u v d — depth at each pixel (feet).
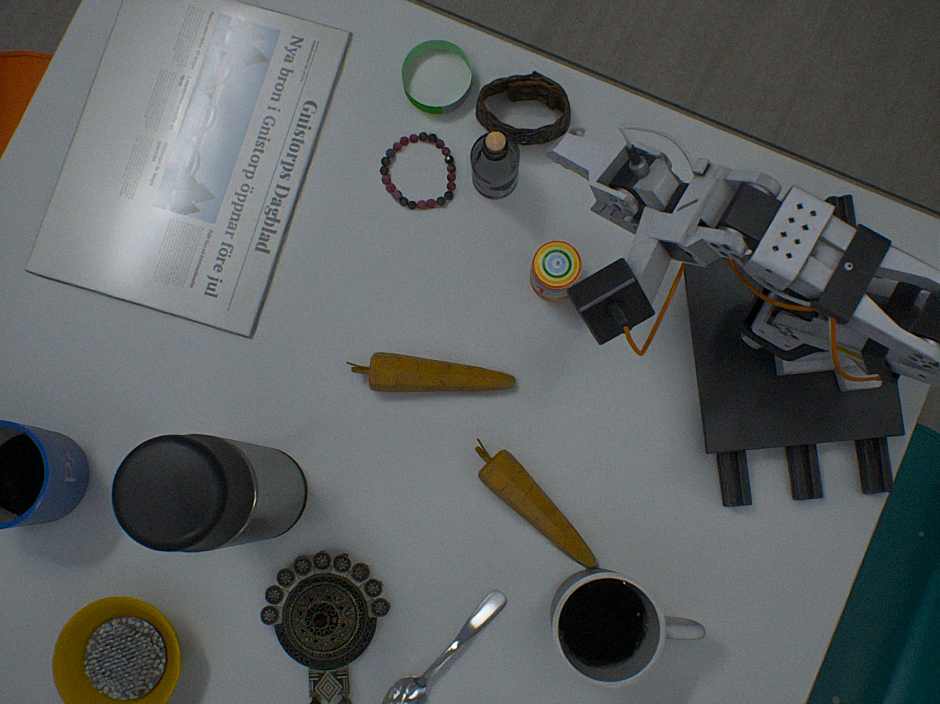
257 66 3.084
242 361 2.996
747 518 2.921
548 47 5.611
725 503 2.901
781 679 2.865
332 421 2.971
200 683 2.884
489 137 2.728
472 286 3.015
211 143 3.056
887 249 2.147
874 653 3.751
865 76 5.567
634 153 2.288
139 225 3.028
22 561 2.932
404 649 2.888
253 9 3.107
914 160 5.505
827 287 2.134
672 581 2.902
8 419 2.984
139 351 3.004
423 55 3.106
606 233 3.030
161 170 3.048
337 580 2.893
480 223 3.039
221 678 2.885
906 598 3.758
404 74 3.099
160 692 2.799
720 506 2.926
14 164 3.080
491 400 2.973
